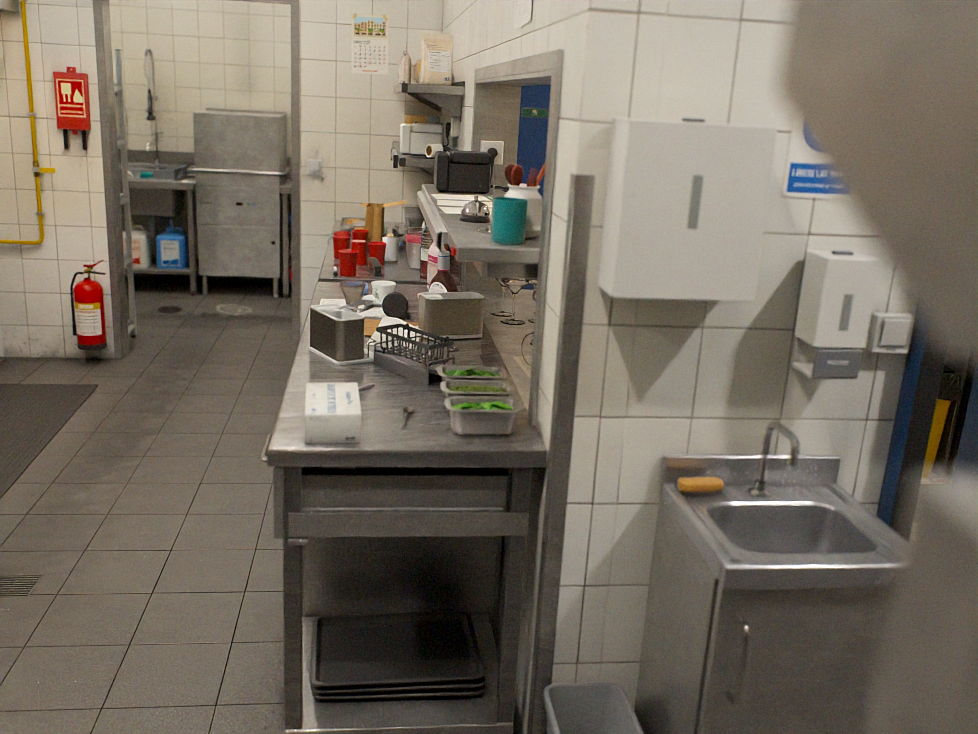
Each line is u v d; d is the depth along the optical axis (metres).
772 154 1.682
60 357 5.515
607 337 1.884
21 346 5.471
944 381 4.201
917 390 1.940
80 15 5.003
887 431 2.023
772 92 1.780
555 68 1.935
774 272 1.886
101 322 5.349
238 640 2.804
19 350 5.476
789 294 1.903
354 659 2.326
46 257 5.343
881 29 0.376
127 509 3.620
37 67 5.051
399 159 3.965
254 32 7.481
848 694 1.742
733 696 1.692
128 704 2.489
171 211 7.241
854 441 2.020
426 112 5.364
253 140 7.075
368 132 5.358
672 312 1.884
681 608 1.840
